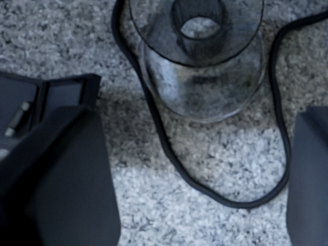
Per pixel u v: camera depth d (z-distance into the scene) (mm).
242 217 319
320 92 314
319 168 63
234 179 314
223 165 312
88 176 64
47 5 281
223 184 314
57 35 284
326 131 65
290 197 86
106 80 293
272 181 318
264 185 318
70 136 59
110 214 78
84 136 62
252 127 311
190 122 305
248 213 319
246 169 314
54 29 284
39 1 279
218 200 309
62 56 287
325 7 305
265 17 301
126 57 289
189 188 311
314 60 310
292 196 84
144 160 304
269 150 315
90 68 290
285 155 313
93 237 66
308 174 70
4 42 280
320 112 71
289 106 312
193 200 312
